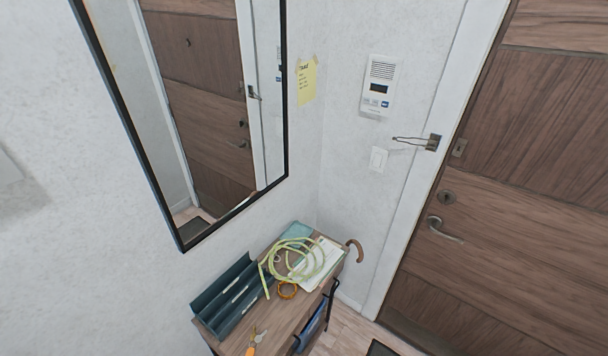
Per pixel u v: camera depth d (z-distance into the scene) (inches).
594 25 22.51
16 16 13.09
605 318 33.65
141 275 25.35
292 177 42.99
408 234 45.09
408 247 47.52
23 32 13.48
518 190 32.30
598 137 25.78
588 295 33.49
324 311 67.97
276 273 38.92
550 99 26.48
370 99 36.70
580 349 37.71
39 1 13.53
